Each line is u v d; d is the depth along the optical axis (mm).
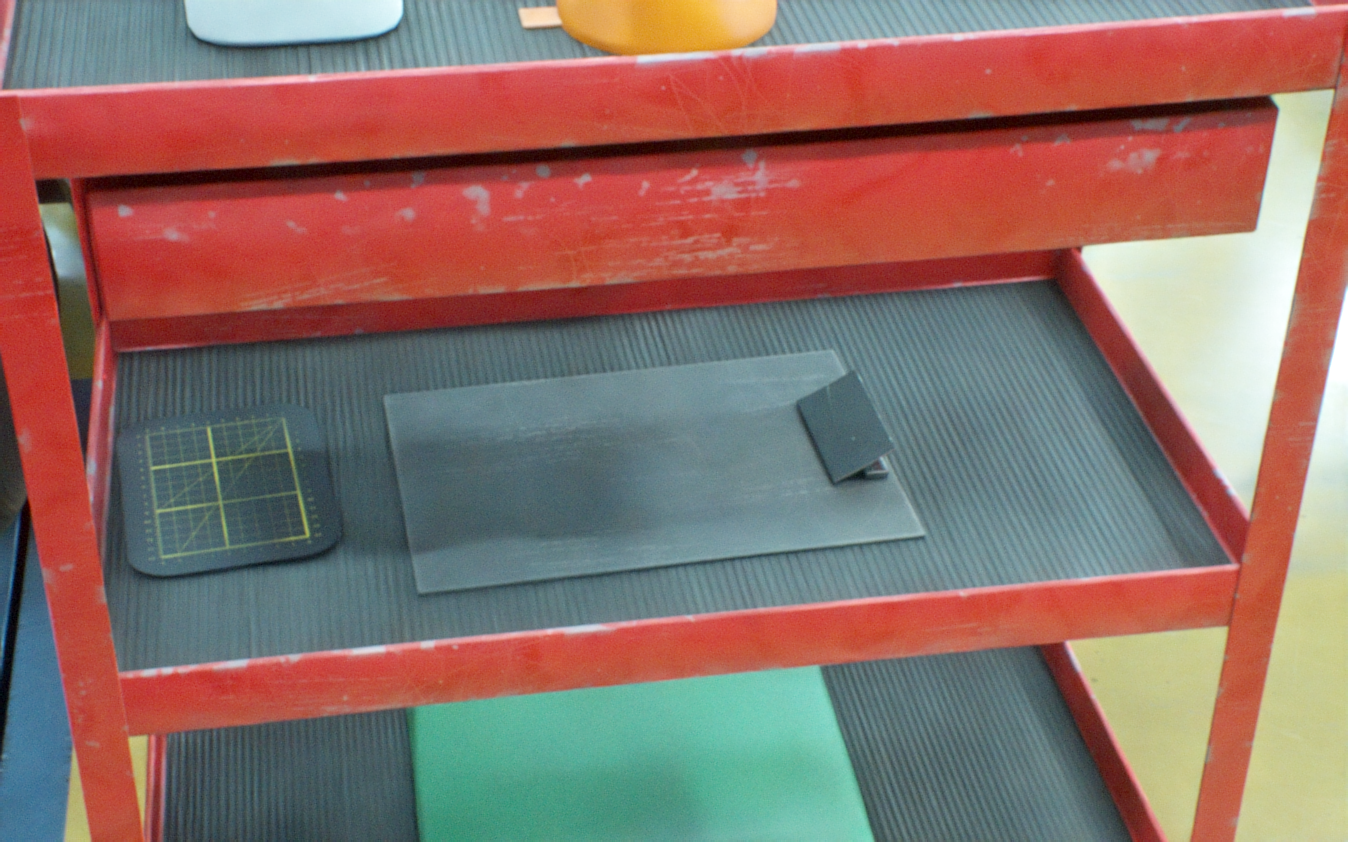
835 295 1697
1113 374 1604
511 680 1325
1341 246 1241
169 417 1550
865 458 1487
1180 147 1206
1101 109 1359
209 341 1636
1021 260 1707
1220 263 2703
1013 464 1511
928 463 1512
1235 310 2613
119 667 1336
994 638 1366
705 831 1642
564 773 1700
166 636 1359
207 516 1456
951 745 1739
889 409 1566
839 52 1129
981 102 1158
